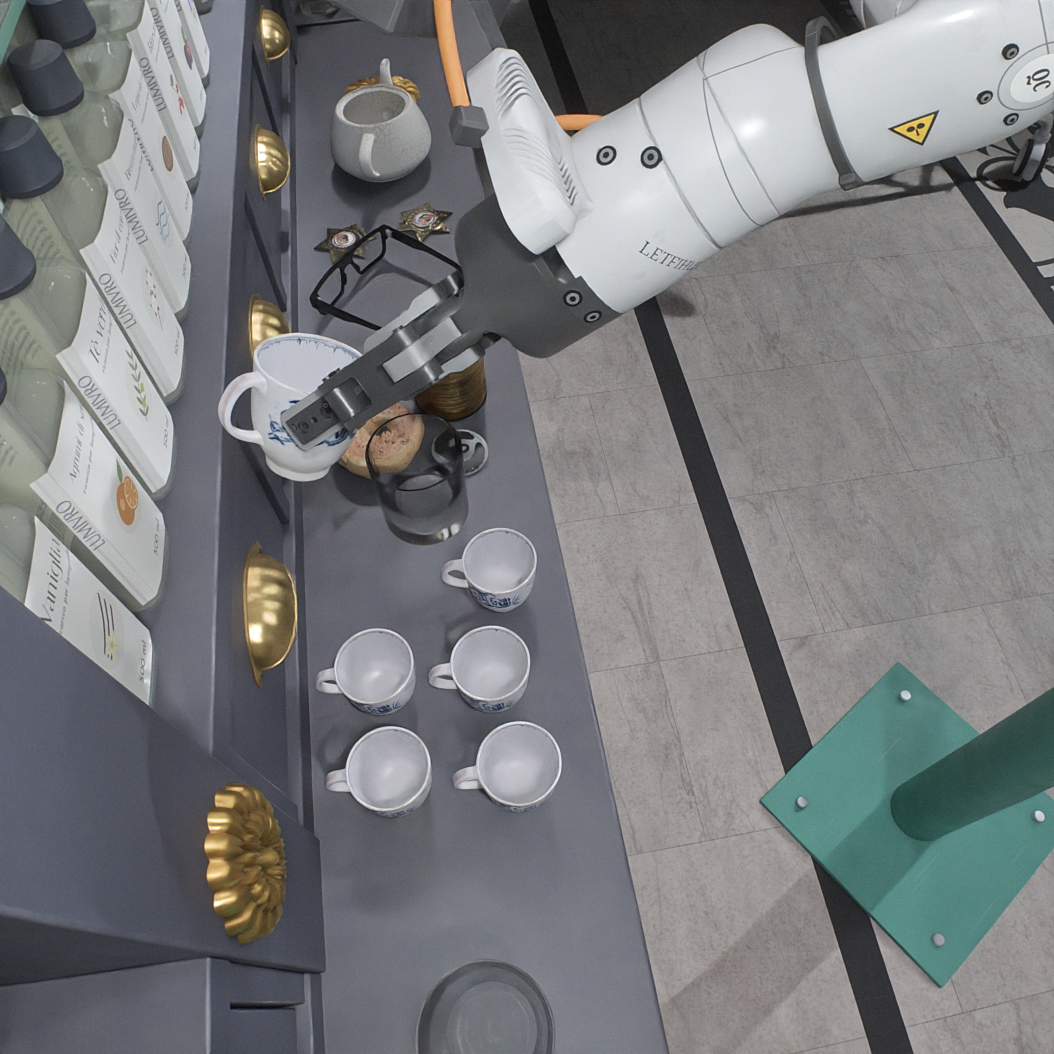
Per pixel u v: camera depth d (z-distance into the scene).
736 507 1.692
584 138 0.317
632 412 1.824
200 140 0.710
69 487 0.374
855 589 1.591
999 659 1.511
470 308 0.344
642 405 1.834
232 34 0.805
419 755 0.627
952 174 2.267
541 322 0.344
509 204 0.280
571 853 0.617
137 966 0.376
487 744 0.604
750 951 1.264
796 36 2.656
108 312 0.448
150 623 0.467
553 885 0.605
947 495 1.702
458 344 0.349
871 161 0.291
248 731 0.530
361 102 1.034
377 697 0.672
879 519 1.673
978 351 1.914
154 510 0.476
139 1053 0.356
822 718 1.458
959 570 1.610
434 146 1.075
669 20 2.710
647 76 2.528
